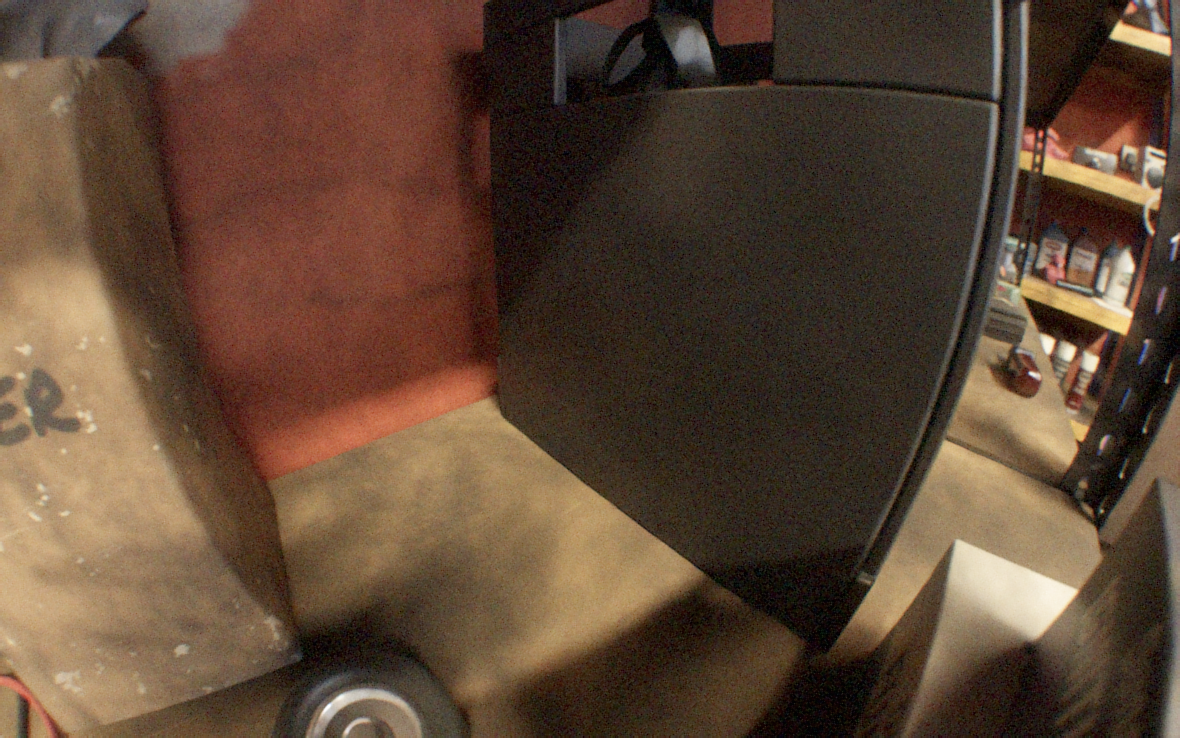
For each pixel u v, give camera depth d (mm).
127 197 86
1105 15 214
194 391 129
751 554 172
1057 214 1083
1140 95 638
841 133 102
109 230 75
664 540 216
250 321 220
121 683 84
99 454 77
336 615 165
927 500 232
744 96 119
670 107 142
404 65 229
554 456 279
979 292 89
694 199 147
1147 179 601
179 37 131
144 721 89
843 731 109
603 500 248
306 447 270
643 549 214
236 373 222
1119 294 815
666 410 189
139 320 92
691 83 205
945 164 83
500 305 279
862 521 128
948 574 103
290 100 192
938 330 97
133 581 89
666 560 207
